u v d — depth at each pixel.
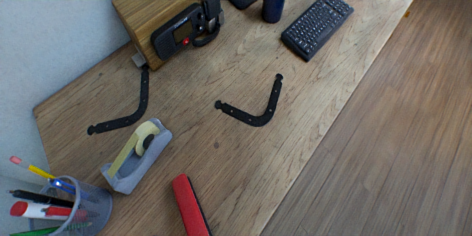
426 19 1.677
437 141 1.191
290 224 1.016
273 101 0.472
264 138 0.434
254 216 0.365
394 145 1.188
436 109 1.289
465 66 1.440
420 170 1.118
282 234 0.997
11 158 0.243
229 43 0.569
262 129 0.444
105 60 0.554
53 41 0.451
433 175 1.103
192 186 0.385
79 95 0.502
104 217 0.369
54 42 0.453
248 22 0.608
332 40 0.562
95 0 0.470
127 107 0.481
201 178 0.399
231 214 0.368
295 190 1.090
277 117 0.456
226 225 0.360
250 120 0.455
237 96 0.486
